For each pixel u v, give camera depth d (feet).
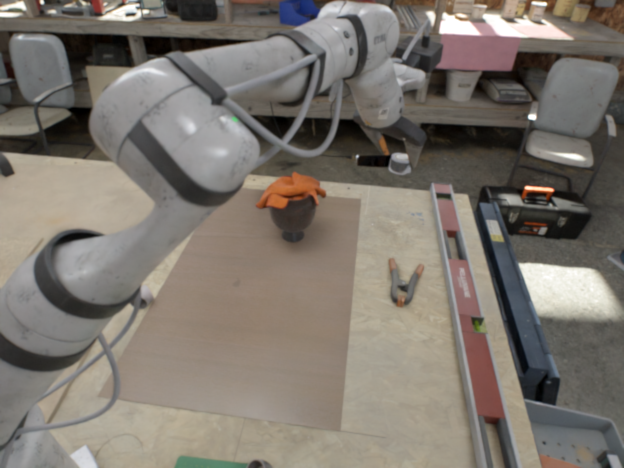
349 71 1.553
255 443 2.383
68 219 3.909
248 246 3.726
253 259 3.594
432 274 3.518
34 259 1.137
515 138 12.846
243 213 4.115
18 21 9.960
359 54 1.520
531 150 9.248
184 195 0.930
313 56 1.261
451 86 10.931
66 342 1.165
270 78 1.087
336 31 1.430
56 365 1.205
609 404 5.980
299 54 1.287
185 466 2.263
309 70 1.320
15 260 3.403
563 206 8.580
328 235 3.880
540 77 12.083
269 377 2.710
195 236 3.815
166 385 2.644
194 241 3.760
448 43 9.792
